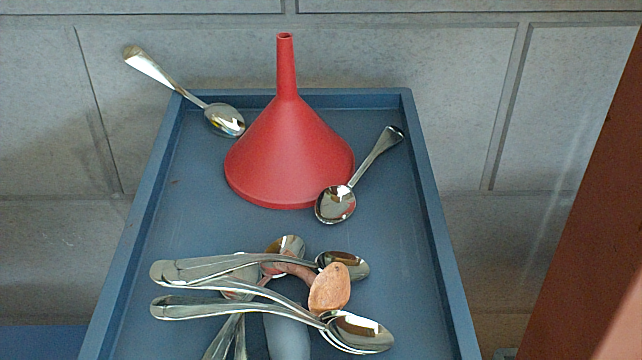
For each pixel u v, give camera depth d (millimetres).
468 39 586
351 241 437
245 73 608
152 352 362
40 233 754
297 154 460
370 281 407
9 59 595
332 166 474
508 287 840
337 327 363
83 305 851
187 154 522
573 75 615
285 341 338
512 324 899
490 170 704
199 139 540
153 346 366
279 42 427
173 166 508
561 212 745
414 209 465
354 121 563
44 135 655
